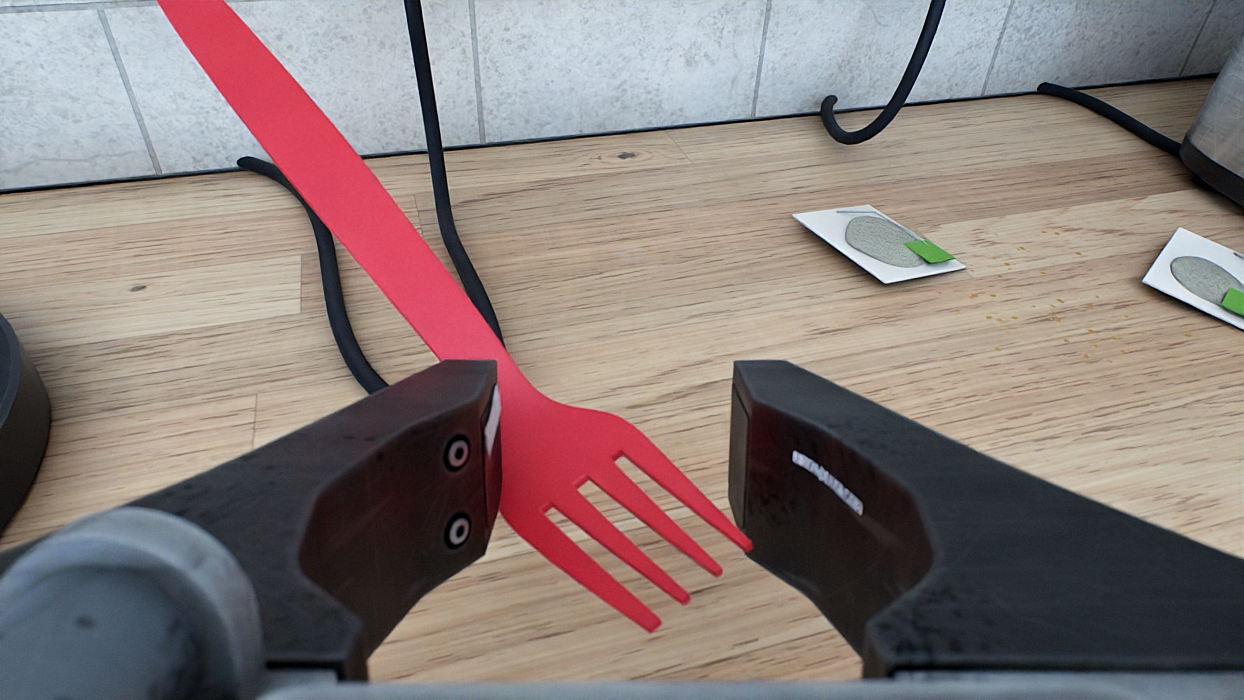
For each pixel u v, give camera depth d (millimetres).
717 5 392
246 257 315
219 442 236
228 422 242
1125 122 440
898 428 102
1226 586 66
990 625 61
